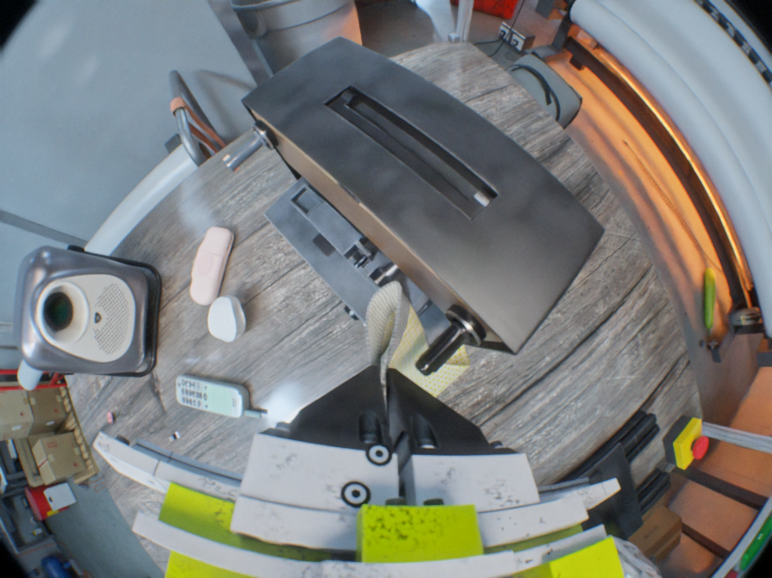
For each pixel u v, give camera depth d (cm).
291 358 39.4
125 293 31.8
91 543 106.1
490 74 43.6
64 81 28.8
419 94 17.5
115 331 29.8
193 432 38.9
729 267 81.7
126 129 59.8
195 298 38.9
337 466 7.3
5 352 63.8
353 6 85.9
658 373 34.7
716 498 59.1
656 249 111.1
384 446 8.2
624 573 13.8
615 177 117.5
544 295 15.1
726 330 88.5
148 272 43.2
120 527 108.9
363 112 19.0
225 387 37.1
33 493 77.2
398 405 11.1
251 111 20.3
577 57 107.6
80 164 54.4
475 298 15.3
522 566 5.1
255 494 5.9
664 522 61.4
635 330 36.1
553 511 6.6
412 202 16.3
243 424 38.6
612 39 59.5
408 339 19.5
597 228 15.5
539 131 41.4
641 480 32.1
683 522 67.8
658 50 51.1
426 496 7.0
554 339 37.2
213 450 38.3
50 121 33.7
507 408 36.5
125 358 32.1
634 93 92.7
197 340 40.7
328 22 82.6
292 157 22.9
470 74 43.8
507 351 16.1
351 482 6.9
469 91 43.2
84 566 100.3
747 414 77.2
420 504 6.7
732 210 52.1
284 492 6.2
